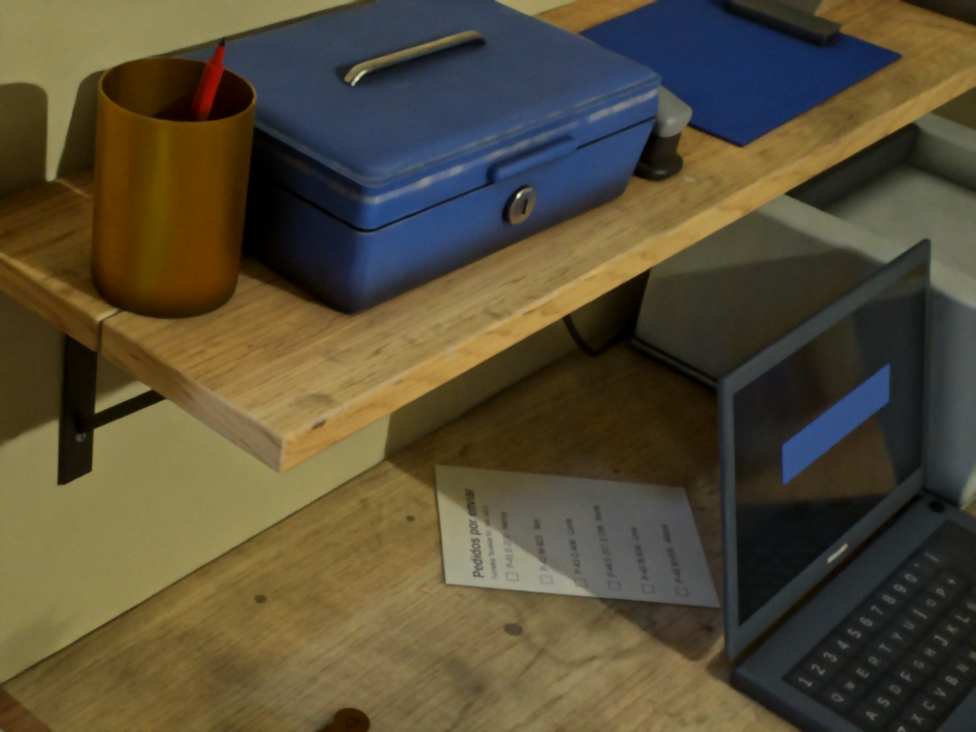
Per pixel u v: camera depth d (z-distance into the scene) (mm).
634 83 895
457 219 823
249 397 740
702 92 1091
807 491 1186
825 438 1192
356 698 1105
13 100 849
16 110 854
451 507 1289
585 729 1105
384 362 777
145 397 947
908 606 1223
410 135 797
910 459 1318
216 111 797
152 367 766
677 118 958
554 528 1282
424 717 1097
